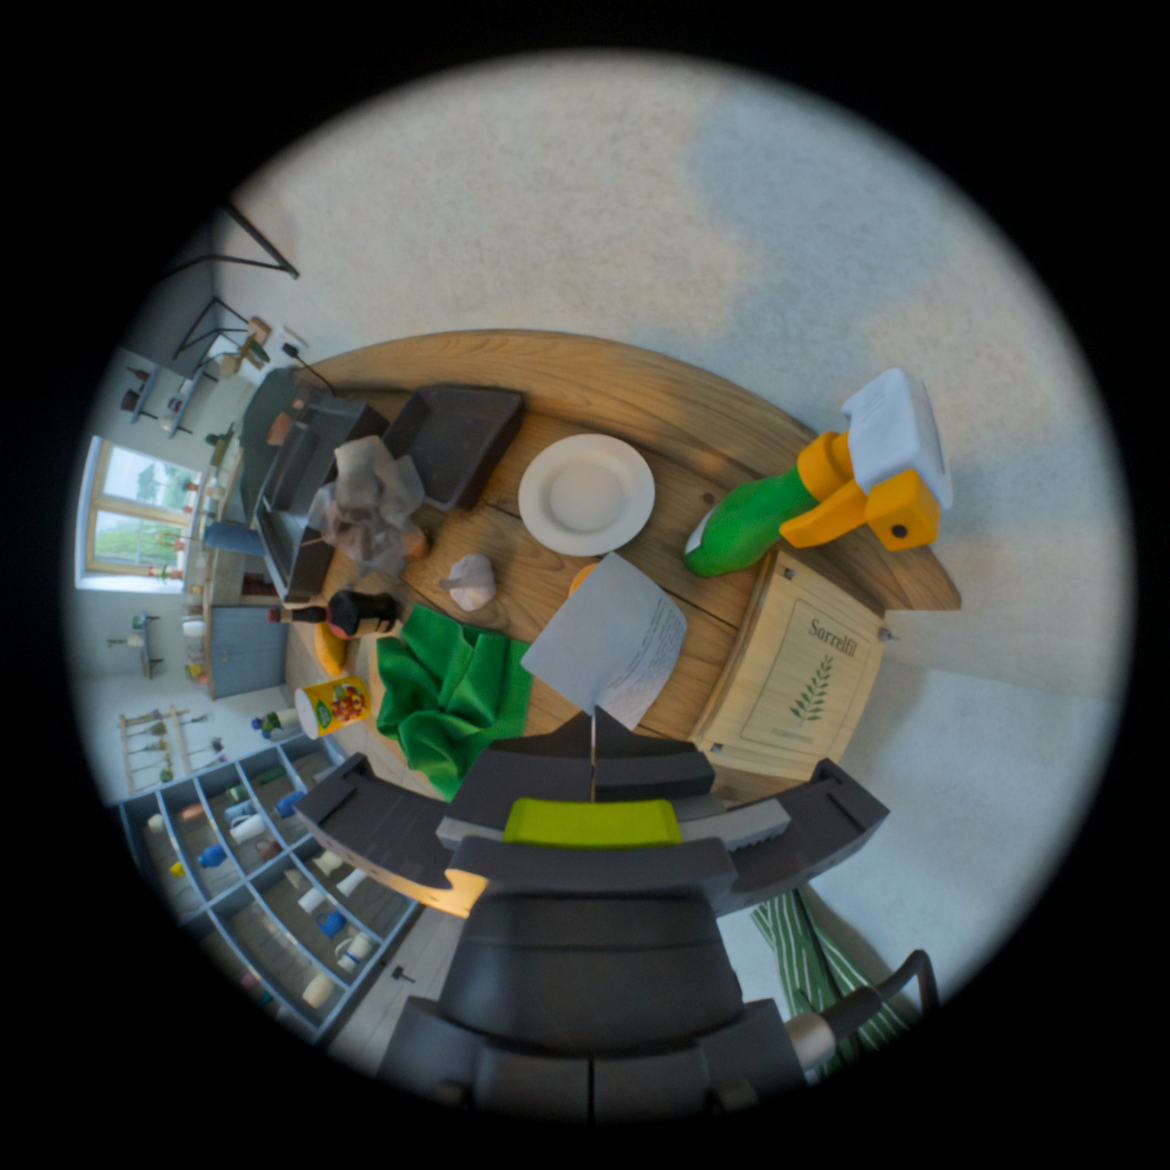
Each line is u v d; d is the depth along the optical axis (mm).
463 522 267
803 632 197
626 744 75
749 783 221
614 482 252
